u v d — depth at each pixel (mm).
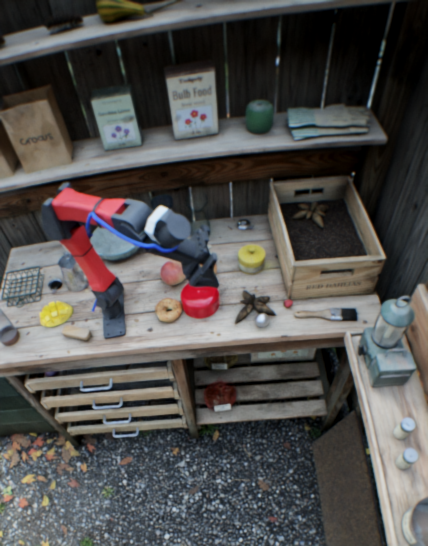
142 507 1938
